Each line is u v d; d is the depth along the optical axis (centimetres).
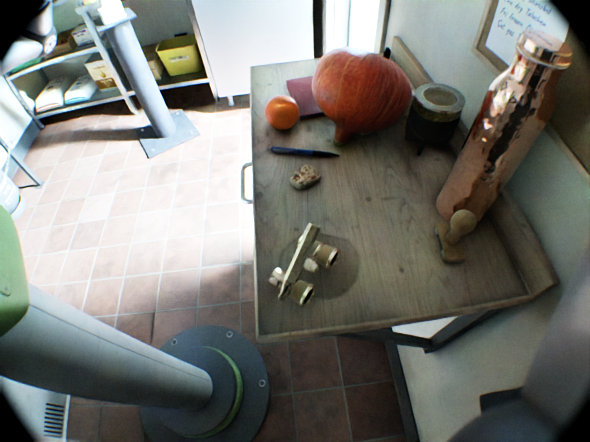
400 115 47.8
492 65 39.5
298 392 114.7
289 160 55.0
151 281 145.8
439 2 51.8
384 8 75.1
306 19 170.2
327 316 38.4
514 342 44.5
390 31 78.0
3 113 190.7
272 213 48.3
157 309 137.2
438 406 76.4
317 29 200.8
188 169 188.9
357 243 44.2
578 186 30.3
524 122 28.4
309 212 48.0
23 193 189.4
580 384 5.0
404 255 42.6
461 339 62.1
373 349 122.0
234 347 121.1
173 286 143.5
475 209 40.9
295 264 36.0
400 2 68.2
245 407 108.2
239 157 192.2
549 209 35.3
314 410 110.5
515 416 7.4
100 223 168.9
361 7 146.7
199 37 187.2
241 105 225.3
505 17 34.6
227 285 142.3
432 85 49.1
